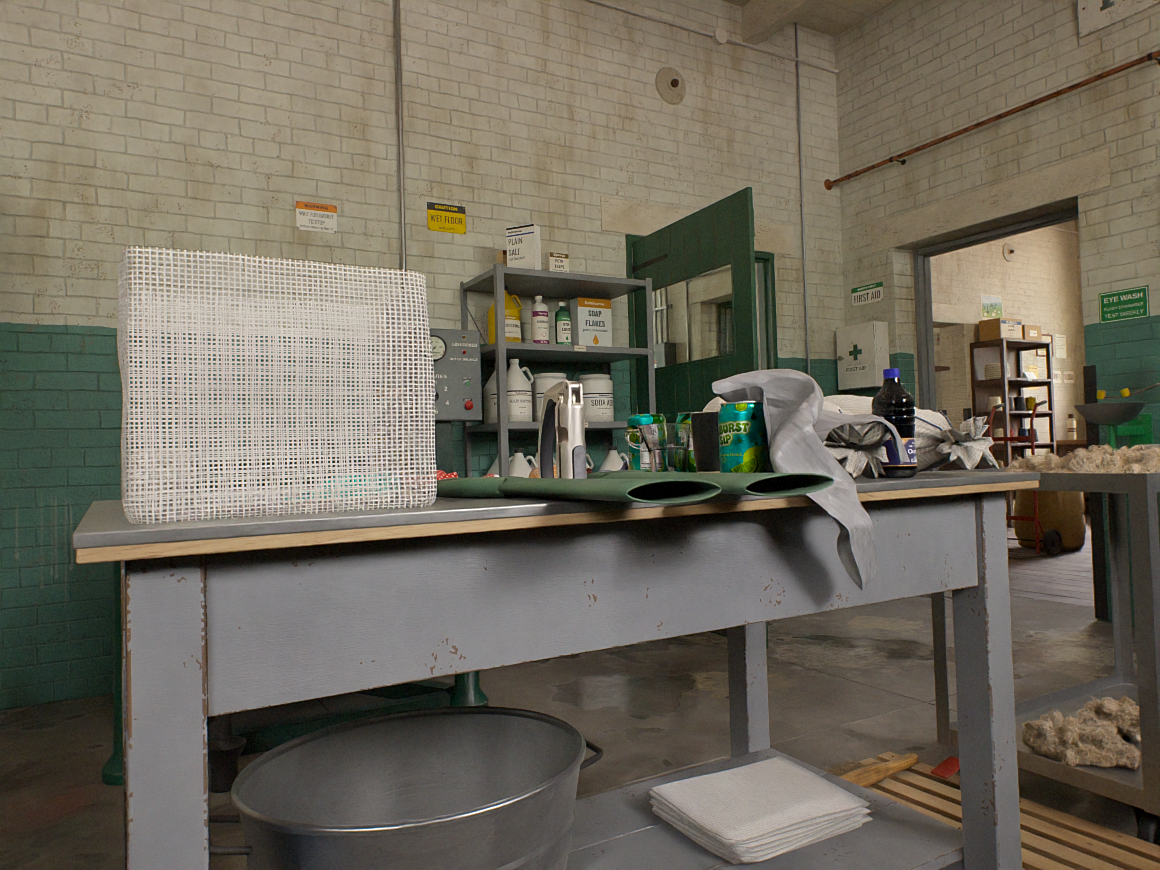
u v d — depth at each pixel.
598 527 0.935
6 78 3.113
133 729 0.687
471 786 1.316
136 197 3.315
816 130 5.276
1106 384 3.939
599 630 0.930
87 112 3.241
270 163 3.580
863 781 1.890
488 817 0.961
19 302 3.105
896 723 2.595
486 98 4.113
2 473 3.058
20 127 3.129
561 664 3.437
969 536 1.269
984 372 8.791
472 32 4.088
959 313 8.627
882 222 5.062
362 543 0.800
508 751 1.311
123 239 3.286
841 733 2.518
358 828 0.912
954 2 4.624
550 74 4.304
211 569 0.732
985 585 1.267
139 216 3.318
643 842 1.356
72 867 1.821
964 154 4.579
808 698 2.877
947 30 4.664
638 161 4.565
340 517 0.744
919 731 2.517
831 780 1.585
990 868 1.265
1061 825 1.707
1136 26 3.810
